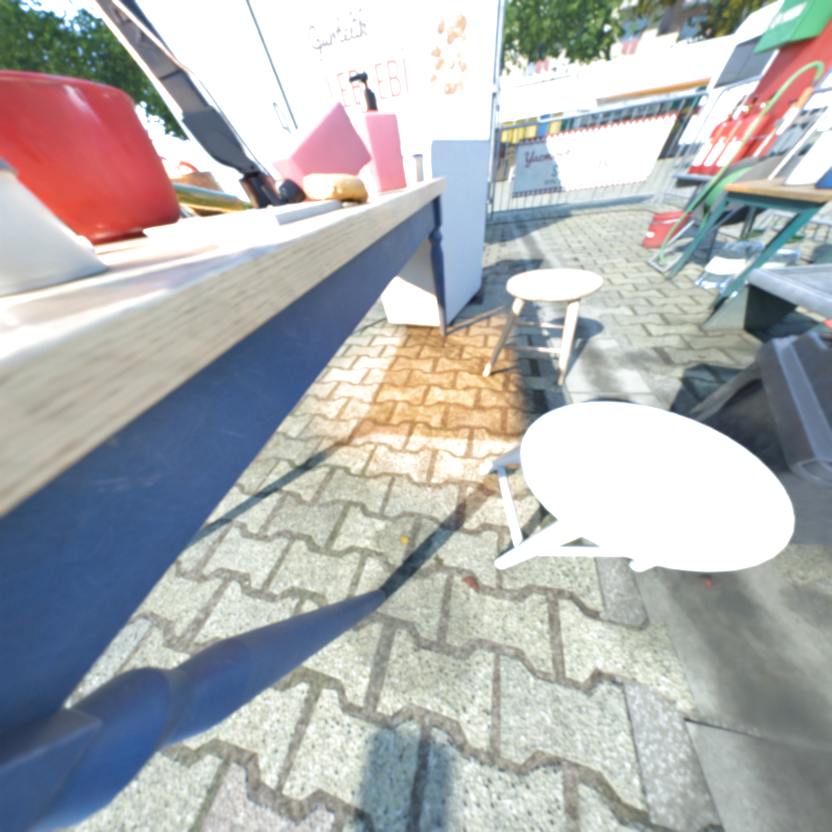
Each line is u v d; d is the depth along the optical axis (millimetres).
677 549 257
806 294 814
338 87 1835
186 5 1605
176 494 154
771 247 1062
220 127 394
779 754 387
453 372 1187
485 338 1384
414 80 1765
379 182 545
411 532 684
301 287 195
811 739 389
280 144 2132
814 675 433
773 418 415
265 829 388
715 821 356
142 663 548
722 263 1396
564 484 320
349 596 595
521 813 373
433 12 1533
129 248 275
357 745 436
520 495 724
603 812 367
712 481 303
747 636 479
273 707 479
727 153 1573
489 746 420
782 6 1334
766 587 524
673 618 503
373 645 526
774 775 375
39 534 105
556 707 441
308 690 490
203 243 228
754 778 375
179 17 1648
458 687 471
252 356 201
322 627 304
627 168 3202
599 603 534
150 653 559
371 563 639
